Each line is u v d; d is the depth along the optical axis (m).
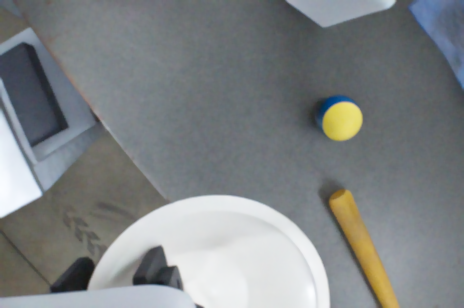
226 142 0.468
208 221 0.187
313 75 0.479
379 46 0.495
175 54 0.437
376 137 0.515
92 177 1.267
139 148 0.445
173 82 0.442
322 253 0.525
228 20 0.444
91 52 0.414
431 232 0.570
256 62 0.460
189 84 0.446
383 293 0.535
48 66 0.976
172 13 0.428
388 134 0.519
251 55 0.457
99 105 0.427
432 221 0.566
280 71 0.469
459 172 0.565
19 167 0.410
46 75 0.979
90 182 1.268
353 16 0.370
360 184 0.521
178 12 0.429
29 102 0.889
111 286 0.170
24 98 0.884
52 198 1.245
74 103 1.011
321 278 0.197
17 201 0.415
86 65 0.416
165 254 0.189
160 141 0.450
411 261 0.569
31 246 1.251
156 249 0.179
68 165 0.587
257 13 0.450
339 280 0.540
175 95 0.445
